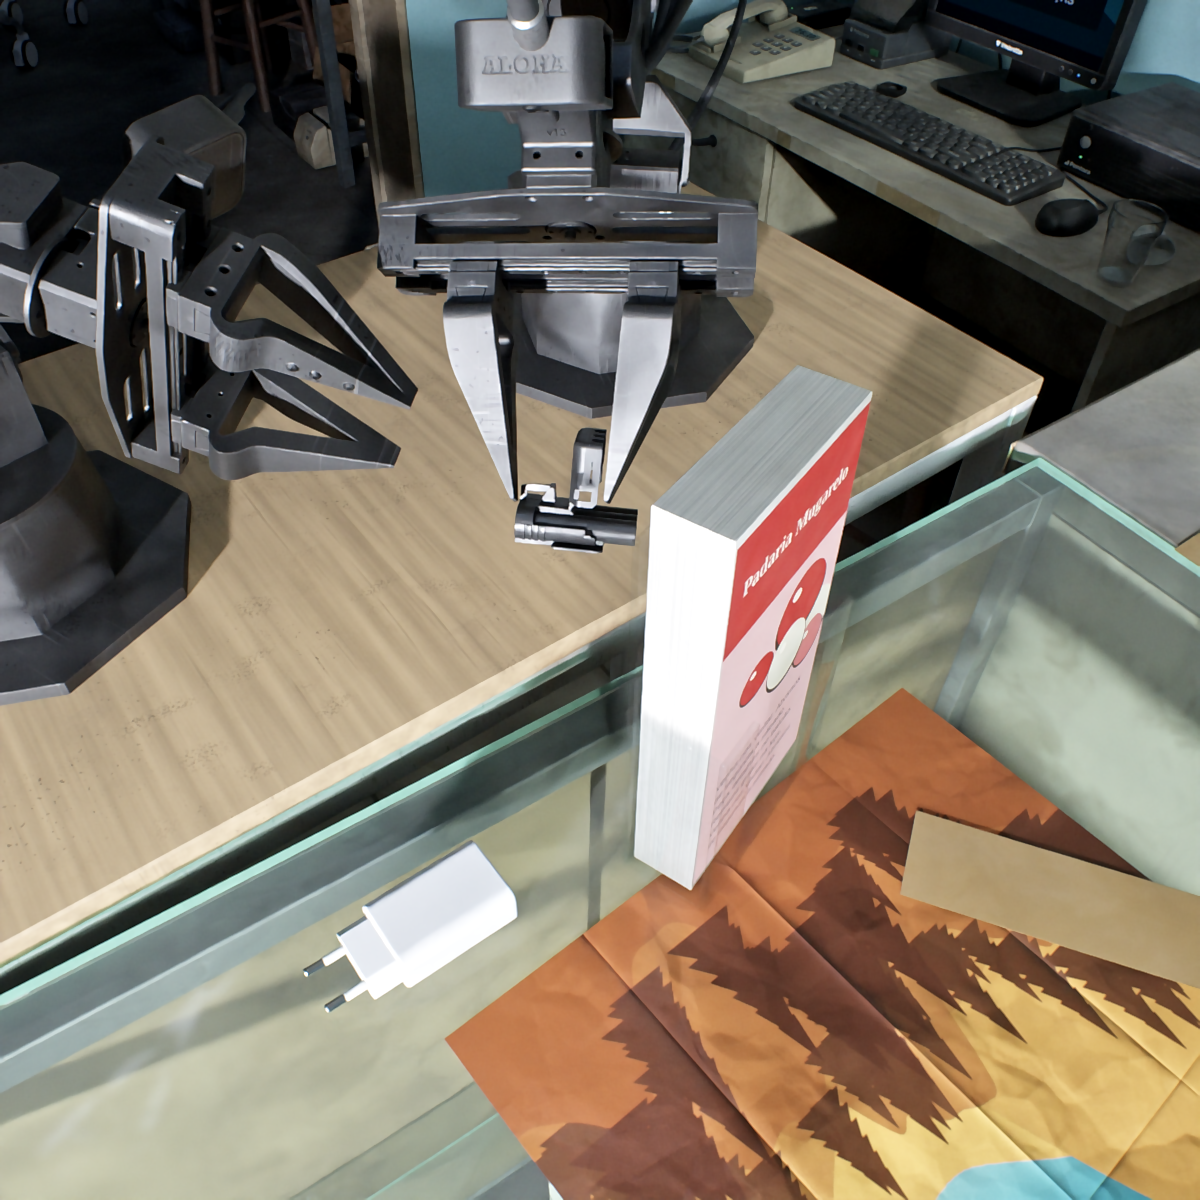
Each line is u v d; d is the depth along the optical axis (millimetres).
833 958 447
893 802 503
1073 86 1784
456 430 703
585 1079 409
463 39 310
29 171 380
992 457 802
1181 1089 407
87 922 468
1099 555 691
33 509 521
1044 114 1647
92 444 687
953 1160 389
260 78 3473
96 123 3482
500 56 310
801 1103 404
